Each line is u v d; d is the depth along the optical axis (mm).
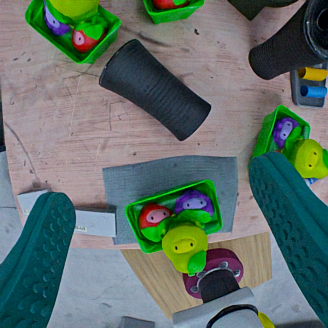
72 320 1477
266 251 481
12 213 1198
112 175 266
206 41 235
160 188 274
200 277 416
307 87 232
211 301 320
